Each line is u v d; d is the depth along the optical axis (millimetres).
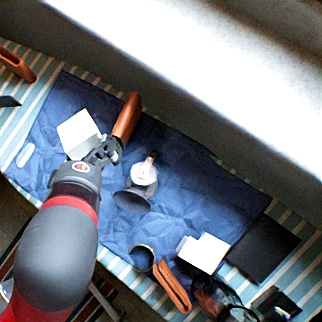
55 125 747
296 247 597
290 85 424
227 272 637
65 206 341
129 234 695
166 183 670
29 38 1058
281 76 427
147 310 1555
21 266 298
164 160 670
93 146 549
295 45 421
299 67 420
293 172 546
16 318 369
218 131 628
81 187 356
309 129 418
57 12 538
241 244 610
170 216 668
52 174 538
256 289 620
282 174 590
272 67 431
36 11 740
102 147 492
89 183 355
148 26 483
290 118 425
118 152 470
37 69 763
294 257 598
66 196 366
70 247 299
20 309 350
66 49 865
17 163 782
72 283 291
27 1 717
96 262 1634
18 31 1075
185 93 475
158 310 682
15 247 1777
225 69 450
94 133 515
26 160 775
